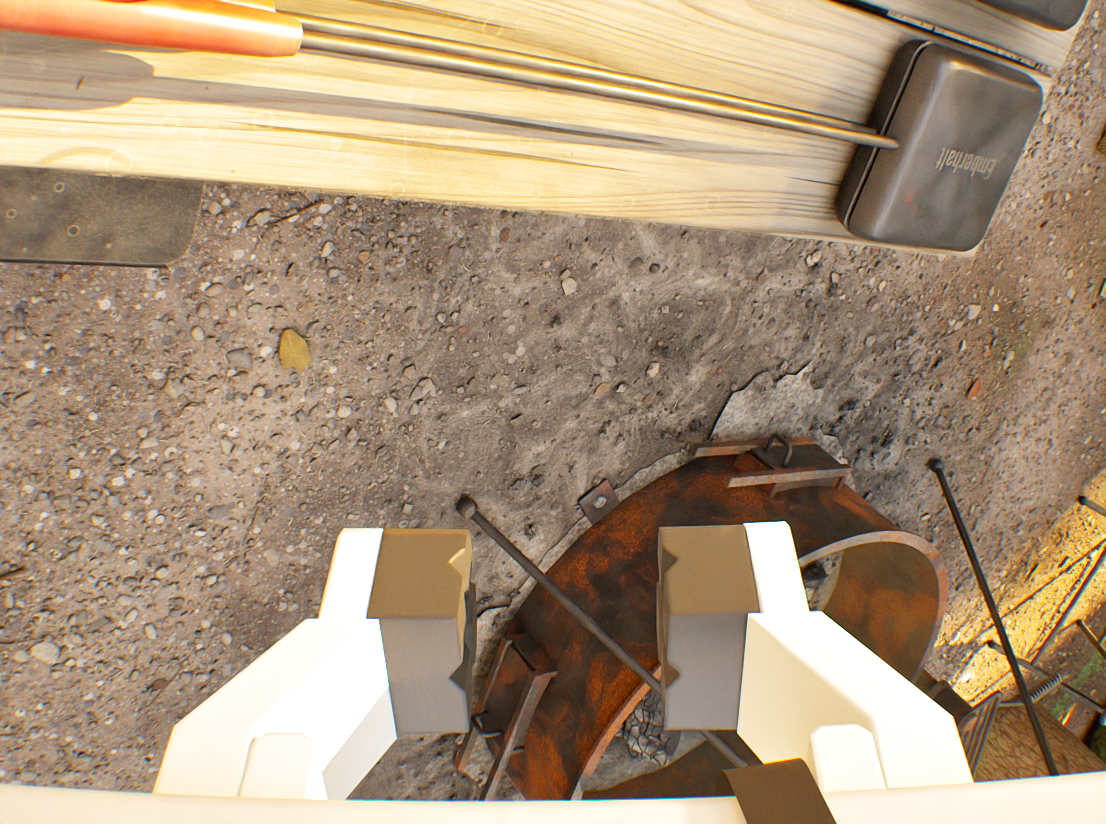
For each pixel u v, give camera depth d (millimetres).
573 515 2055
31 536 1475
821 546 1967
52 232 1159
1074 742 3692
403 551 134
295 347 1562
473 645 142
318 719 119
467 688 133
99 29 444
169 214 1224
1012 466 2920
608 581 2014
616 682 1924
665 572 131
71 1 432
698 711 133
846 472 2187
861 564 2540
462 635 129
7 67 483
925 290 2306
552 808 94
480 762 2278
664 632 132
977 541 3023
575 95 663
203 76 538
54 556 1511
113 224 1193
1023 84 815
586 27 643
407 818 93
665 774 2609
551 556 2072
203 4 470
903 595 2447
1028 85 820
